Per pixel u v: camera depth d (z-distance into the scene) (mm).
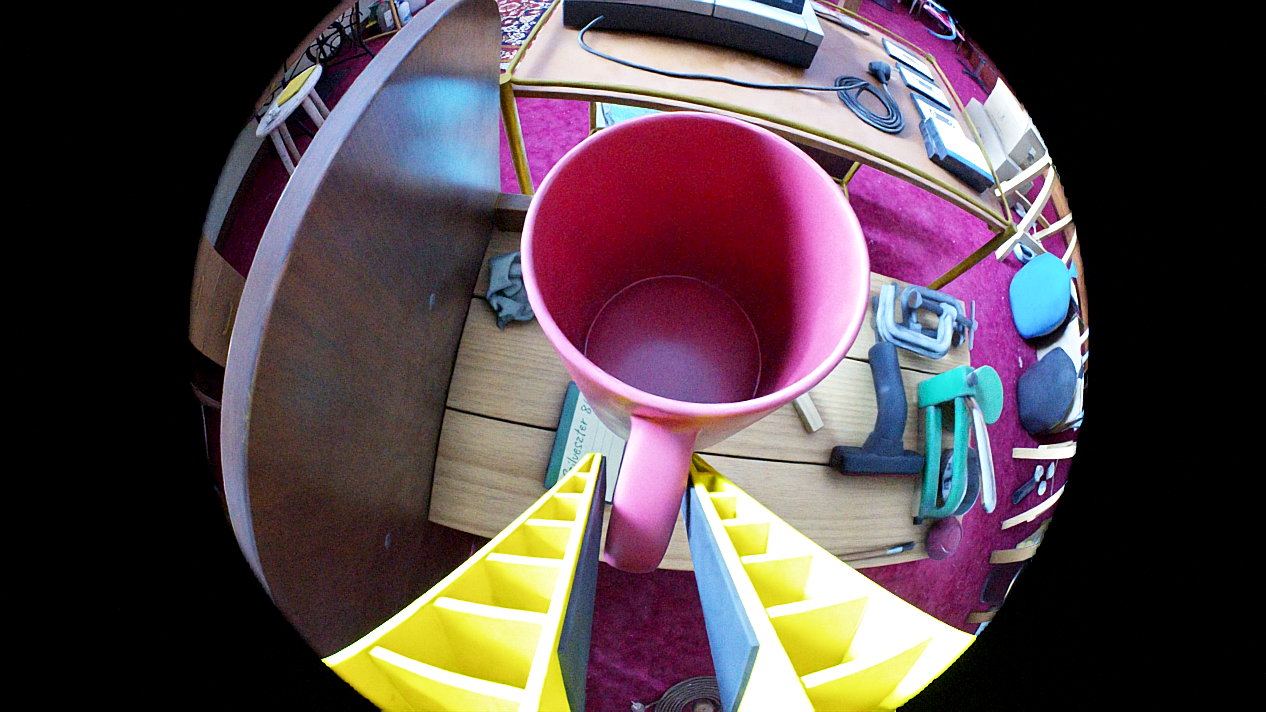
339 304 153
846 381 458
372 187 156
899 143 390
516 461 408
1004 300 1190
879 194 1243
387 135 151
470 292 445
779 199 119
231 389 84
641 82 375
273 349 102
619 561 92
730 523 68
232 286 774
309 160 111
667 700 759
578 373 87
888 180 1271
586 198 117
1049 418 837
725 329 183
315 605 112
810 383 80
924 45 1847
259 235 1036
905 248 1187
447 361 399
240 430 83
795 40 367
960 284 1176
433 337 330
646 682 780
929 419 423
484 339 441
